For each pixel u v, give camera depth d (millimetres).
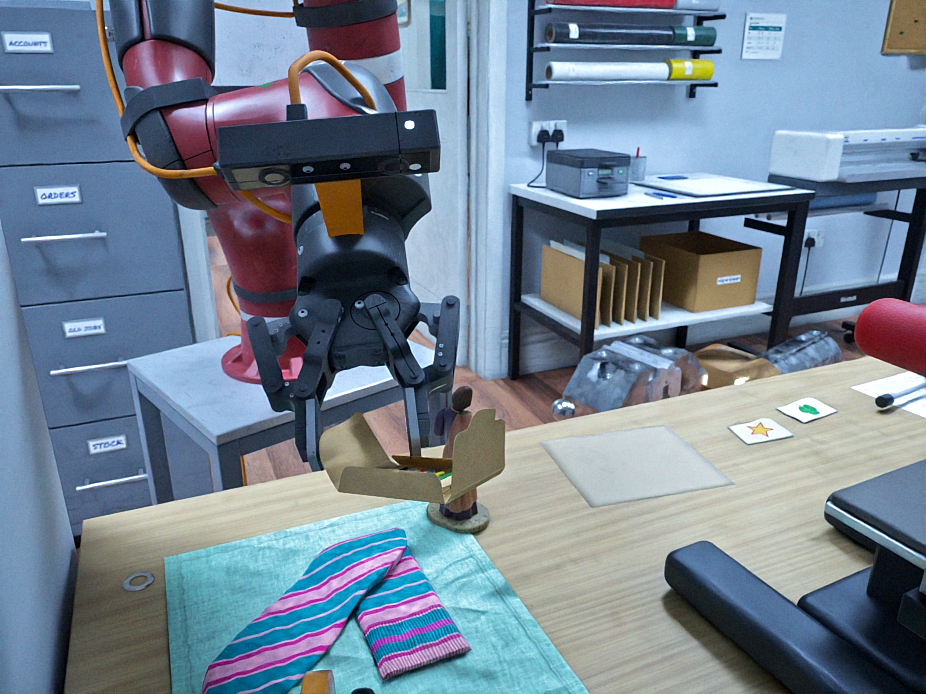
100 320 1720
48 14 1490
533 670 468
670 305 2748
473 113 2687
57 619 520
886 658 432
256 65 968
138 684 460
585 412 1717
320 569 548
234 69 979
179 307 1785
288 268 1039
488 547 593
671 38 2652
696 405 848
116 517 634
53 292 1661
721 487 679
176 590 542
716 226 3221
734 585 494
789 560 577
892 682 415
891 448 750
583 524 623
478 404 2758
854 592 485
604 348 1797
